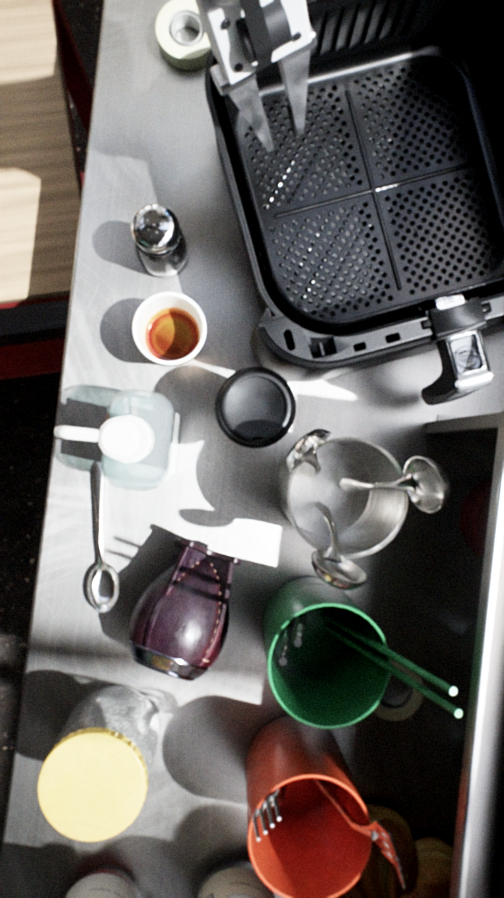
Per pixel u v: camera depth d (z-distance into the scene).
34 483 1.483
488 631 0.461
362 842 0.548
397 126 0.662
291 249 0.657
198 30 0.652
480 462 0.665
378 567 0.659
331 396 0.659
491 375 0.528
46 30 0.774
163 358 0.632
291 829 0.621
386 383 0.661
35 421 1.485
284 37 0.439
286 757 0.566
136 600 0.649
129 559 0.649
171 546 0.651
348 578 0.503
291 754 0.568
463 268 0.649
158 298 0.591
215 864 0.650
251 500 0.654
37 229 0.772
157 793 0.648
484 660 0.461
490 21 0.594
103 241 0.650
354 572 0.508
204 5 0.420
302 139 0.657
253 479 0.655
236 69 0.461
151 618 0.573
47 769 0.535
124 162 0.652
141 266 0.652
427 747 0.660
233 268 0.656
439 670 0.661
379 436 0.661
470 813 0.459
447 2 0.593
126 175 0.652
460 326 0.526
